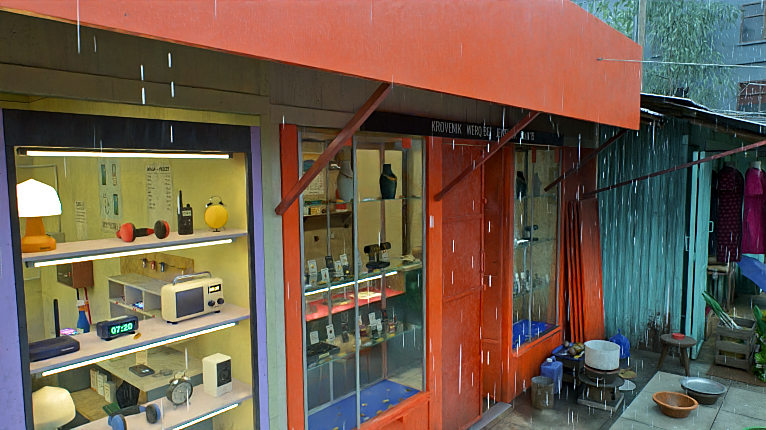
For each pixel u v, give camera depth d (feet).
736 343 15.503
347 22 5.097
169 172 8.989
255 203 7.249
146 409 6.719
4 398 5.119
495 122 12.303
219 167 7.986
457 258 11.394
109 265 10.944
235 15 4.149
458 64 6.631
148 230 6.883
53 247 5.775
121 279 9.487
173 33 3.770
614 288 17.826
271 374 7.614
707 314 18.585
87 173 11.344
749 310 22.060
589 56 10.124
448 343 11.316
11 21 5.011
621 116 11.846
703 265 17.261
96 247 5.955
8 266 5.088
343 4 5.044
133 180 9.923
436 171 10.479
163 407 7.139
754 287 24.524
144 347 6.362
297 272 7.841
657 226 16.812
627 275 17.495
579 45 9.703
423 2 6.009
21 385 5.223
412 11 5.863
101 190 10.910
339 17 5.013
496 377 13.497
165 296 6.933
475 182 11.837
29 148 5.337
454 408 11.666
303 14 4.674
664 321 16.855
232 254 7.931
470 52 6.834
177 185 8.856
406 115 9.552
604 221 17.845
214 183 8.110
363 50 5.290
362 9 5.248
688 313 16.350
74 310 12.474
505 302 13.267
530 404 13.410
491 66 7.268
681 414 12.513
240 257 7.799
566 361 14.598
